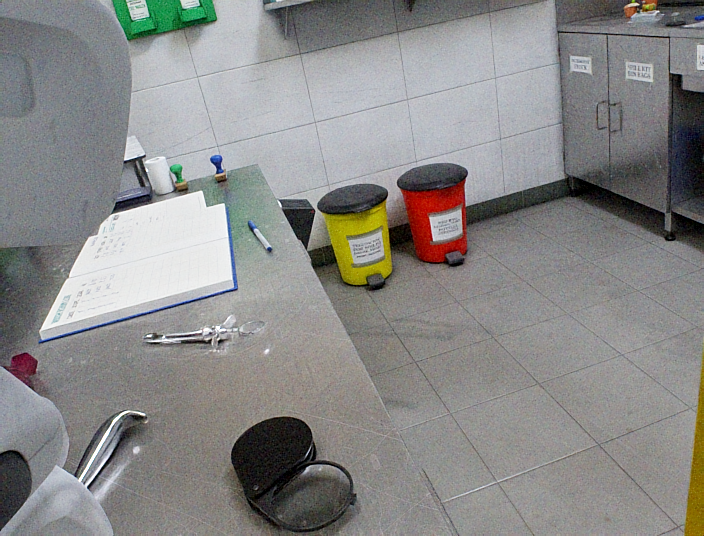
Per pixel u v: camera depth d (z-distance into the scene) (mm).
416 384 1939
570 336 2017
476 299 2355
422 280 2587
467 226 3028
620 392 1723
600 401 1707
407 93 2713
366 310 2442
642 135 2425
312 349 614
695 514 822
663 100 2249
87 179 166
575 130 2880
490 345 2057
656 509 1345
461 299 2377
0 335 796
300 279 774
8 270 1039
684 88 2166
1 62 138
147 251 949
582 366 1863
